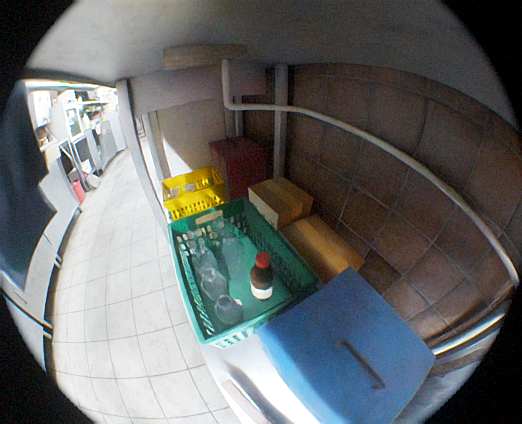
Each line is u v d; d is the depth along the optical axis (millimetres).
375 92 289
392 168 331
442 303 205
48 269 398
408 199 309
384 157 343
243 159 725
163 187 787
